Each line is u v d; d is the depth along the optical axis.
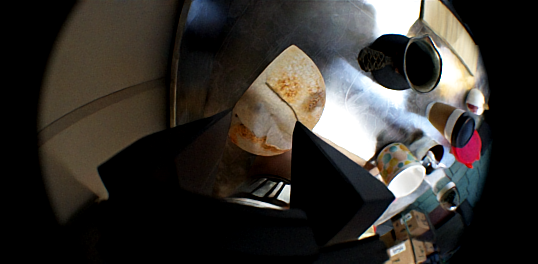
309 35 0.186
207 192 0.070
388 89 0.177
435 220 1.050
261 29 0.203
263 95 0.165
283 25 0.190
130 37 0.099
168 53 0.177
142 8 0.087
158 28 0.131
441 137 0.151
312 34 0.184
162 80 0.196
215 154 0.075
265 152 0.215
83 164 0.083
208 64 0.245
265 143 0.195
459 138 0.069
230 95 0.283
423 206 1.074
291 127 0.178
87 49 0.051
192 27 0.154
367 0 0.120
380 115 0.202
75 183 0.065
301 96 0.161
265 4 0.178
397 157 0.172
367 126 0.220
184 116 0.255
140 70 0.143
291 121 0.175
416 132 0.180
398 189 0.179
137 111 0.171
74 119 0.062
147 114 0.196
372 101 0.198
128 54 0.110
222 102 0.297
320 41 0.185
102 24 0.053
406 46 0.082
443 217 0.931
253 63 0.237
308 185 0.064
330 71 0.203
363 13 0.136
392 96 0.178
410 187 0.159
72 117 0.058
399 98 0.174
